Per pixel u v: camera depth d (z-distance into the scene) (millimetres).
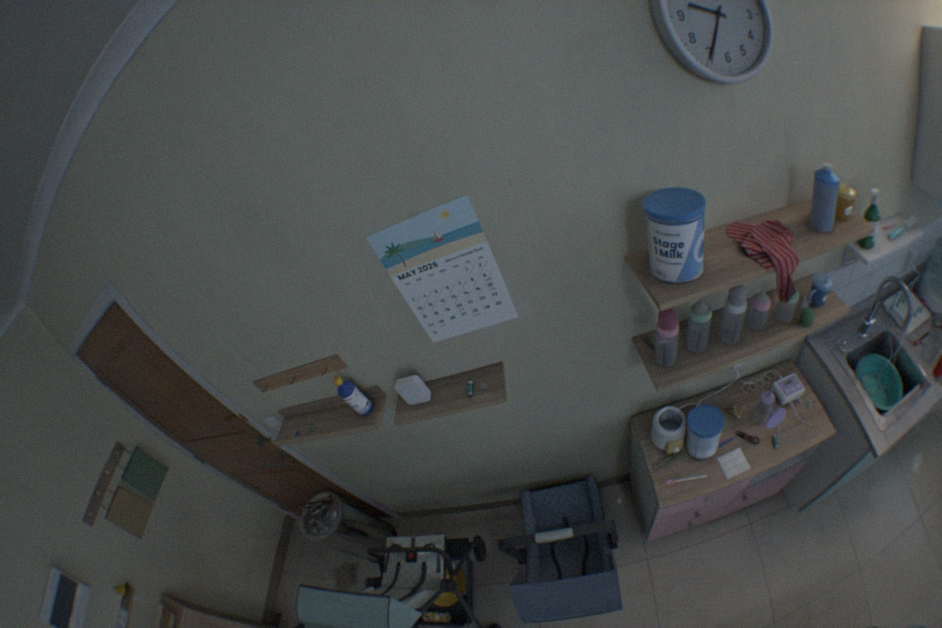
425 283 820
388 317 900
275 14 410
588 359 1003
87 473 1023
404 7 428
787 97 434
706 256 637
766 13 295
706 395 1113
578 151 603
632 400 1156
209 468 1773
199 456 1688
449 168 637
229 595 1523
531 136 589
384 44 474
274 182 644
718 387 1124
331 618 829
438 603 1424
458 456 1431
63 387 1032
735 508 1172
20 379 751
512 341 954
